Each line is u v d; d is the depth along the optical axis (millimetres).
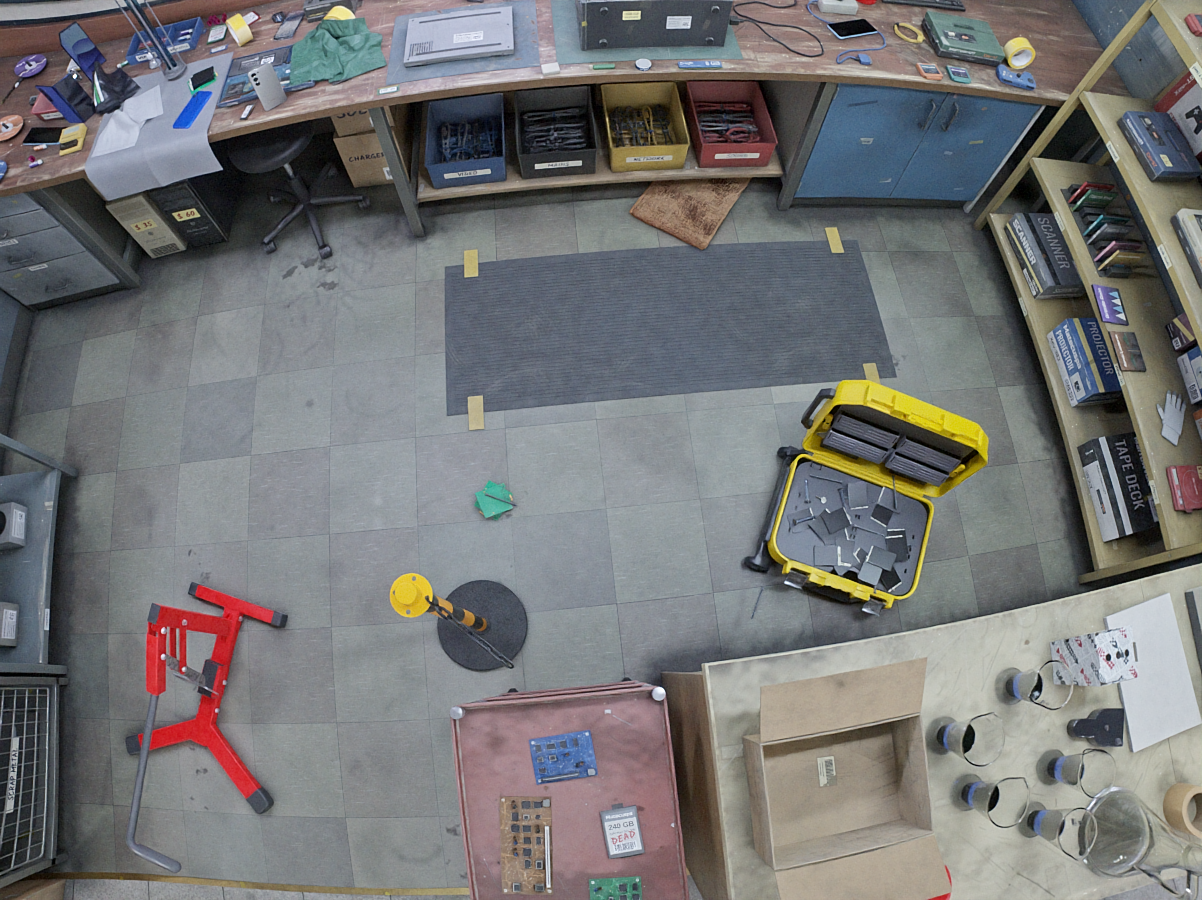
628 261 2450
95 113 1765
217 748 1862
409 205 2279
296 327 2347
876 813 1072
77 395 2251
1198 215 1533
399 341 2336
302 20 1877
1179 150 1612
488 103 2376
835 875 917
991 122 2046
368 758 1919
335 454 2206
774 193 2573
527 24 1849
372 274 2418
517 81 1771
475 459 2213
